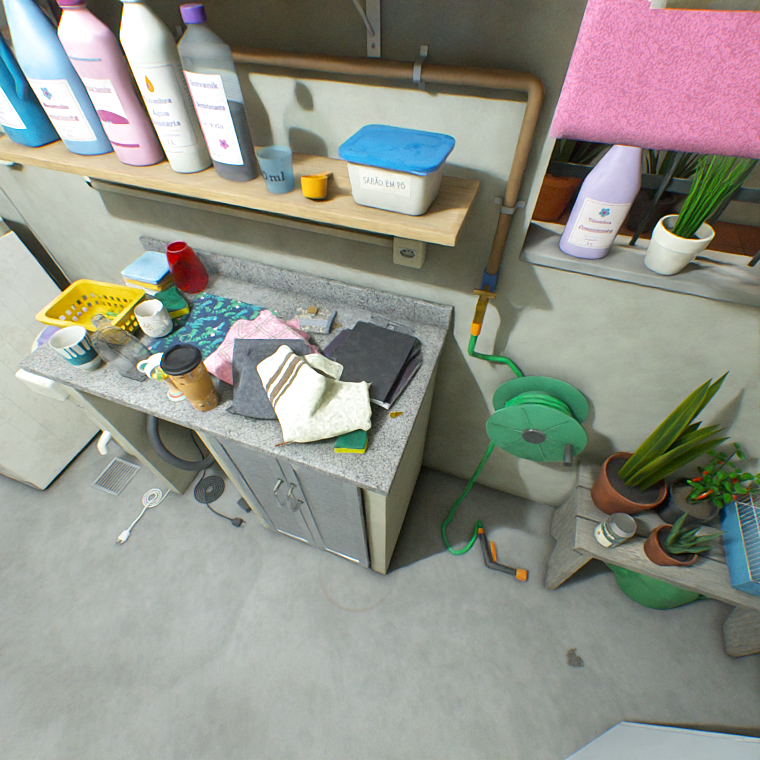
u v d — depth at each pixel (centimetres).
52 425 163.9
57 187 122.2
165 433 148.8
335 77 73.2
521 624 139.2
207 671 130.9
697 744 85.0
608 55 32.0
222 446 97.7
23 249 137.2
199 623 139.5
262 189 72.2
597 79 33.3
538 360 107.8
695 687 128.3
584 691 127.7
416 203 63.7
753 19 28.2
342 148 61.8
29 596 144.8
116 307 111.5
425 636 137.0
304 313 111.4
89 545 156.1
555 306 93.5
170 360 80.5
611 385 105.6
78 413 173.5
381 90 72.2
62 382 99.1
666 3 14.9
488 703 125.8
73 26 62.4
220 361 95.8
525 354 107.8
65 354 92.1
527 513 163.8
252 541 156.9
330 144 82.9
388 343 100.1
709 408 100.4
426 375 98.0
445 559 152.7
